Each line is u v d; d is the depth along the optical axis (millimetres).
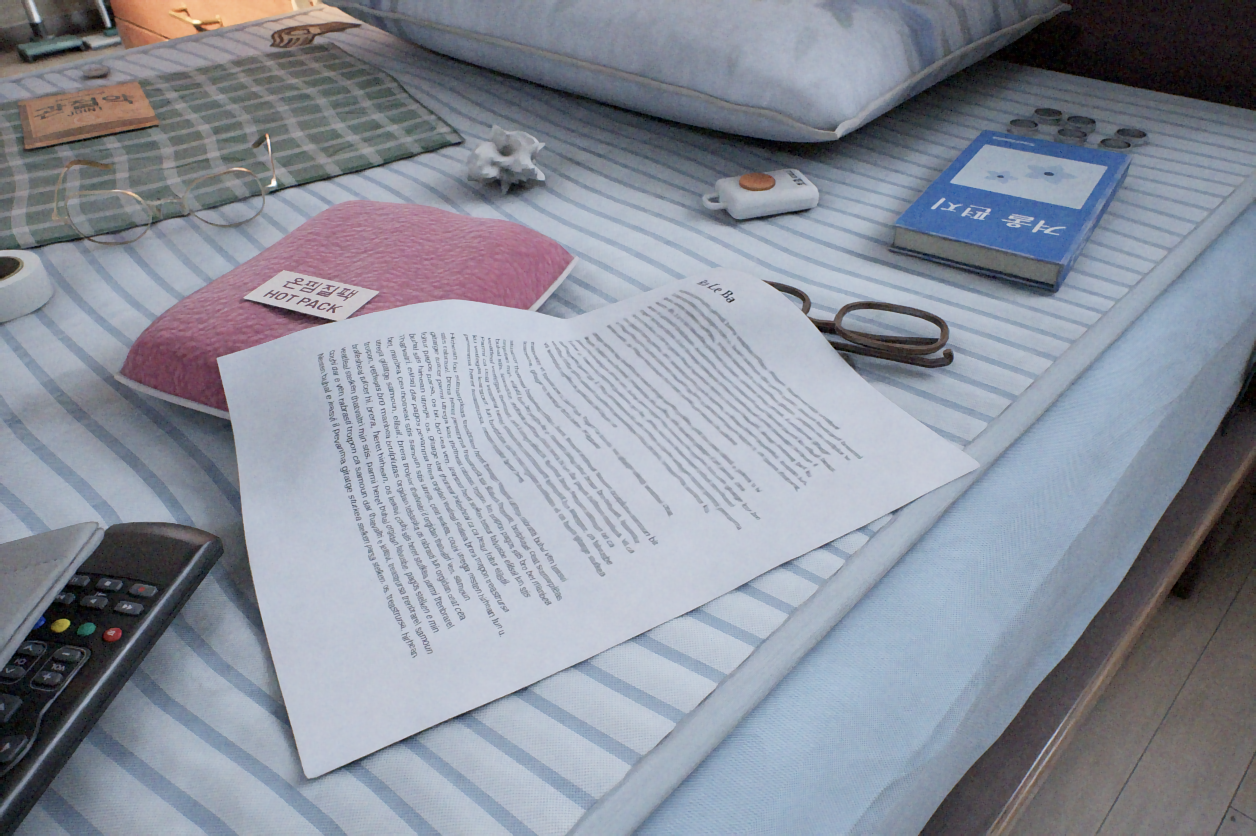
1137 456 519
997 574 409
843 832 334
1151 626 1010
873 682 349
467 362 446
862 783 343
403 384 414
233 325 439
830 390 456
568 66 734
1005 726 543
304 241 504
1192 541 743
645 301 523
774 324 481
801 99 603
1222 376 663
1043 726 614
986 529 407
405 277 471
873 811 365
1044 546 432
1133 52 825
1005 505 418
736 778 313
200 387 432
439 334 436
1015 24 758
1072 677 643
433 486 406
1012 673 510
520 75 795
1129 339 511
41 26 2822
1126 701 937
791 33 630
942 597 380
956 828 561
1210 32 779
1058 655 580
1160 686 950
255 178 610
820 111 596
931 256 558
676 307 504
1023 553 423
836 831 332
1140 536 654
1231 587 1050
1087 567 558
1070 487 452
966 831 559
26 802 282
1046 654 574
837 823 333
